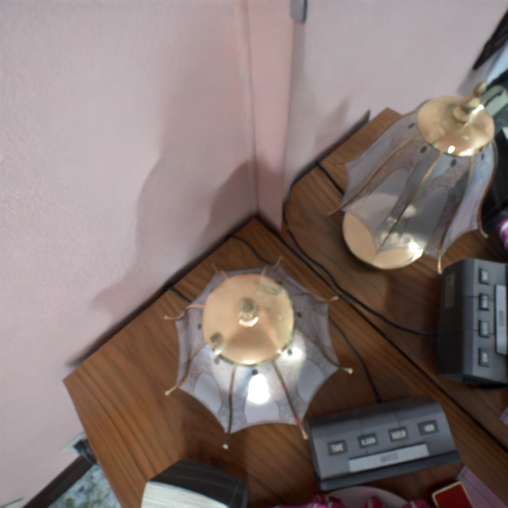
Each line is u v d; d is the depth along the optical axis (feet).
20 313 1.459
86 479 4.091
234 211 2.246
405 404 1.690
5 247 1.176
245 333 1.013
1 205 1.060
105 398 1.920
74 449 3.285
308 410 1.878
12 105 0.890
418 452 1.531
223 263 2.209
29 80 0.878
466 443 1.803
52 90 0.935
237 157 1.826
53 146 1.048
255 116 1.607
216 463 1.791
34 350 1.719
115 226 1.511
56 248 1.349
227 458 1.799
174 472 1.480
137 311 2.244
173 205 1.714
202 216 1.995
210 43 1.197
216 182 1.850
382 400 1.890
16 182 1.043
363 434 1.572
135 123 1.207
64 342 1.868
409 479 1.748
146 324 2.072
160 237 1.831
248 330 1.015
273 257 2.218
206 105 1.394
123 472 1.783
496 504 1.696
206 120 1.456
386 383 1.922
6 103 0.877
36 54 0.850
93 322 1.941
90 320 1.903
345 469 1.521
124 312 2.125
